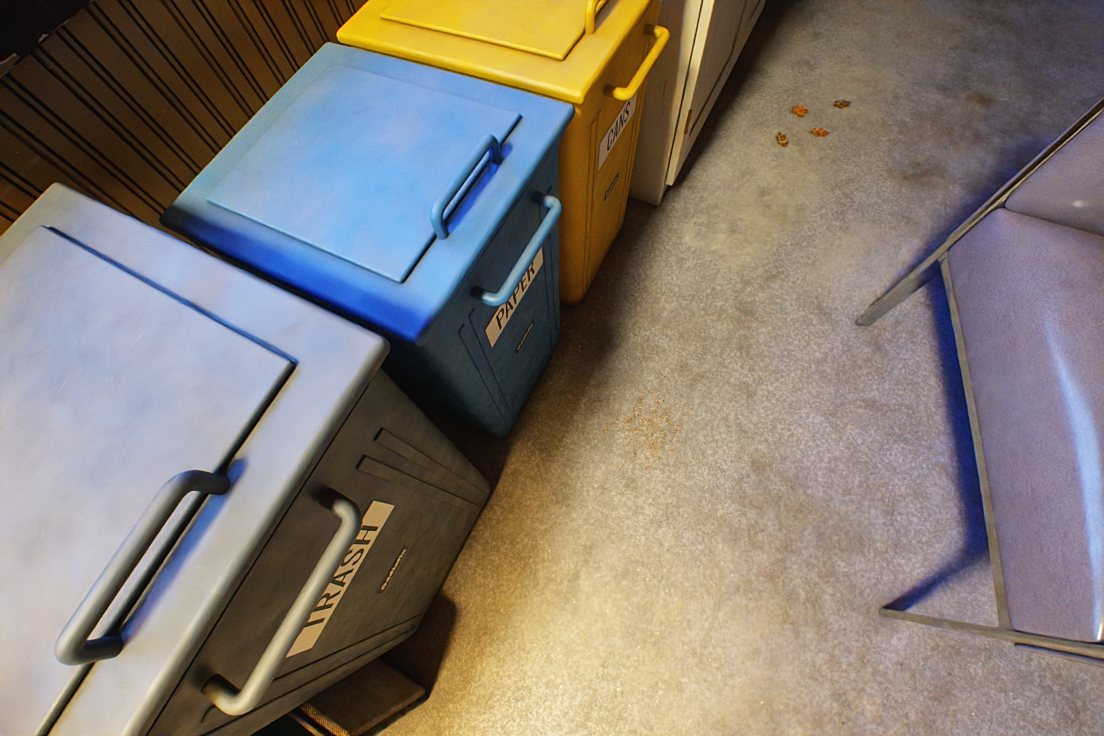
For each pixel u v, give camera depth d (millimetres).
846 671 829
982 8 1473
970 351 710
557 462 1020
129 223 408
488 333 649
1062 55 1367
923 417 988
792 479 965
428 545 711
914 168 1238
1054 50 1377
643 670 860
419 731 850
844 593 877
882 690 811
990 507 649
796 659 844
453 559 916
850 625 856
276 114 595
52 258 390
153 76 566
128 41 527
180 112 615
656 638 878
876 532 912
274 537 317
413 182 517
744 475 977
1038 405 584
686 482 982
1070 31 1406
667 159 1097
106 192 574
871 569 888
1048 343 590
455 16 629
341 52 633
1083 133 543
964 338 728
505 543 966
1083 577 496
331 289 482
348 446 375
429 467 563
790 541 921
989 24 1440
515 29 607
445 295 469
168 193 645
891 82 1365
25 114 471
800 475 967
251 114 707
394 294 473
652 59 662
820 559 904
